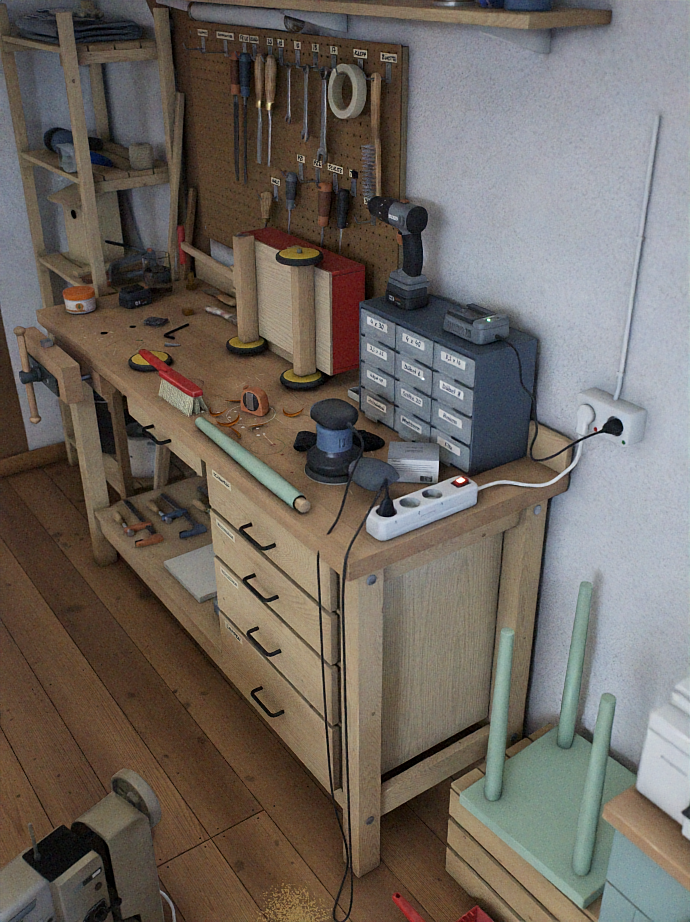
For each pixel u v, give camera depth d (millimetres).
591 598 1860
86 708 2579
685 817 1295
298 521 1757
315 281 2184
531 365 1871
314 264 2184
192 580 2693
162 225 3242
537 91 1723
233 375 2356
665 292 1615
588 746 2039
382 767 2094
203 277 3012
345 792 2028
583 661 1930
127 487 3299
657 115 1521
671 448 1698
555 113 1703
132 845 1761
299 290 2171
